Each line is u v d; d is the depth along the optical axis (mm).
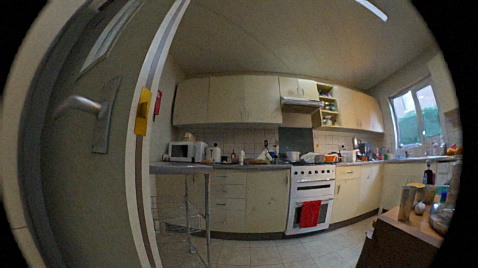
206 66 1928
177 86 1901
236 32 1223
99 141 114
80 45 198
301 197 1247
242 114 1655
